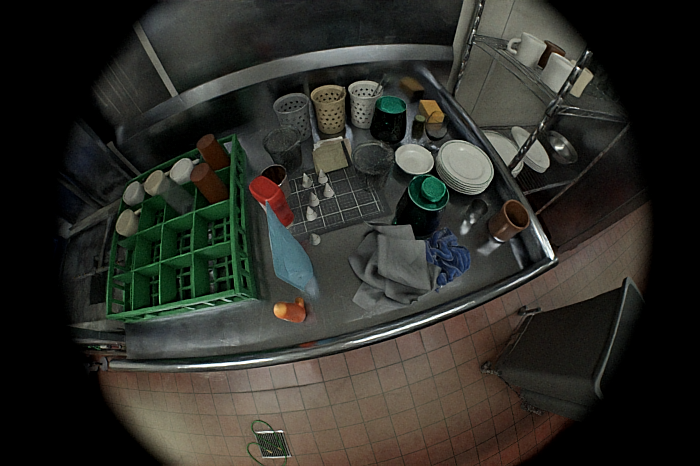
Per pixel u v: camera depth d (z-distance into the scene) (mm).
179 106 555
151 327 479
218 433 963
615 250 1400
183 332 482
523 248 566
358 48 591
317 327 500
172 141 649
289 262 401
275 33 485
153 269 490
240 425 1005
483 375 1120
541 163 877
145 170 695
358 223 603
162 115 549
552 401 666
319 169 669
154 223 621
